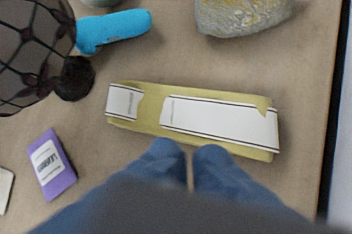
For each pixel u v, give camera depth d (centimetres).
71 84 42.1
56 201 38.2
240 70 32.7
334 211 24.1
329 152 27.7
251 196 9.3
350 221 21.4
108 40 41.1
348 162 23.7
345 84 27.8
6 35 20.3
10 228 40.3
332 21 29.8
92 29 39.4
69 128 42.1
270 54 31.7
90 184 36.6
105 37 39.9
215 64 34.5
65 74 41.2
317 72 28.6
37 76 22.7
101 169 36.7
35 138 44.8
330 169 26.7
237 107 28.6
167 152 12.9
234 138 27.7
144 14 38.2
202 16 33.6
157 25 41.5
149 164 11.9
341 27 32.2
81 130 40.9
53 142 41.4
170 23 40.4
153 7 43.3
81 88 42.6
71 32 25.5
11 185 43.4
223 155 12.0
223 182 10.0
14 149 46.2
